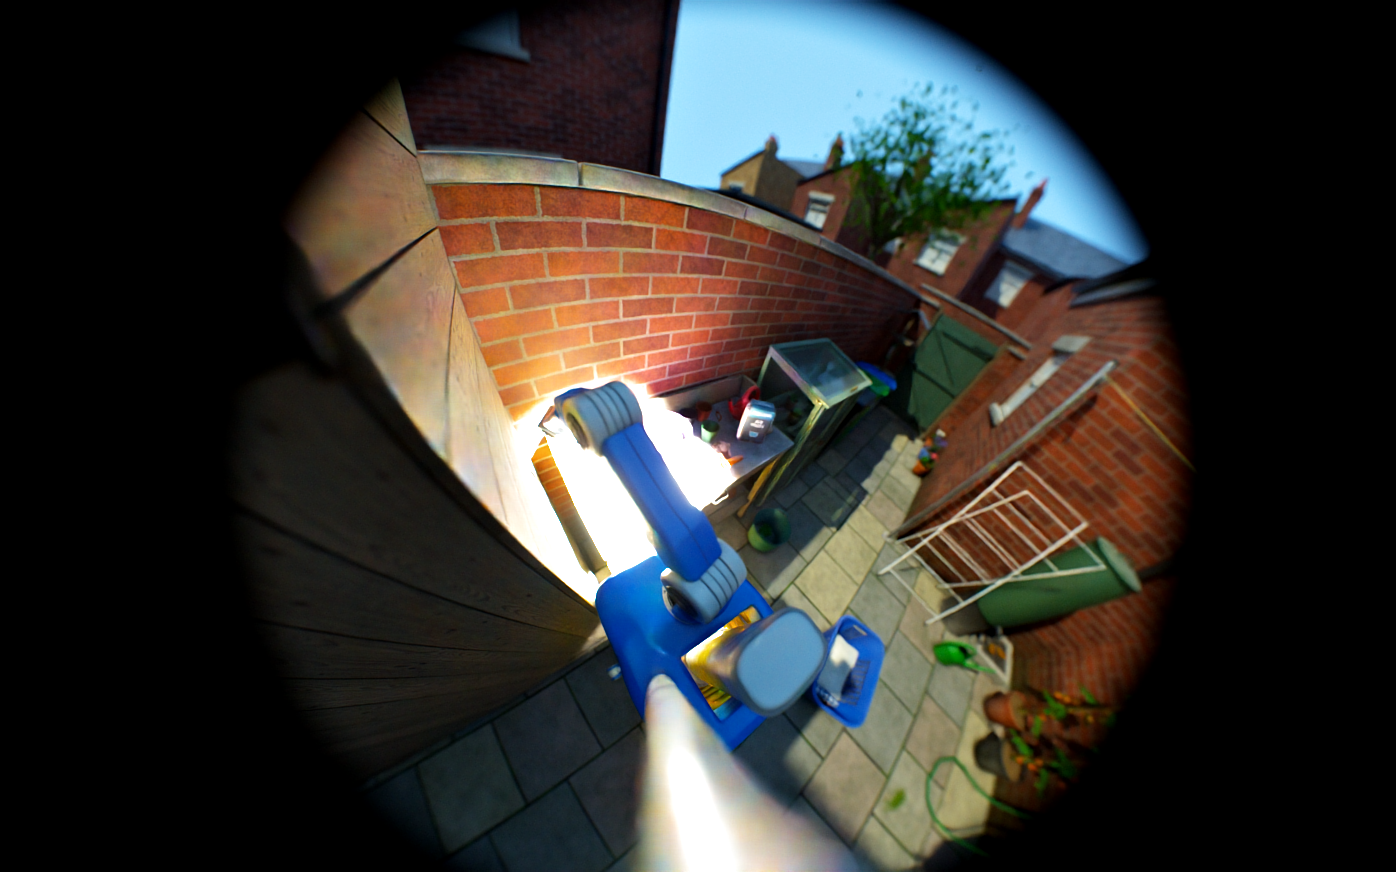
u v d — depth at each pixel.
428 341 0.183
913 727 1.136
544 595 0.403
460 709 0.572
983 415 2.385
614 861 0.619
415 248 0.188
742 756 1.004
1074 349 1.196
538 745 0.871
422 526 0.165
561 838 0.637
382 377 0.096
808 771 0.972
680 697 0.199
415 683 0.301
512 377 0.683
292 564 0.096
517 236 0.452
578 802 0.753
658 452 0.361
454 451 0.175
